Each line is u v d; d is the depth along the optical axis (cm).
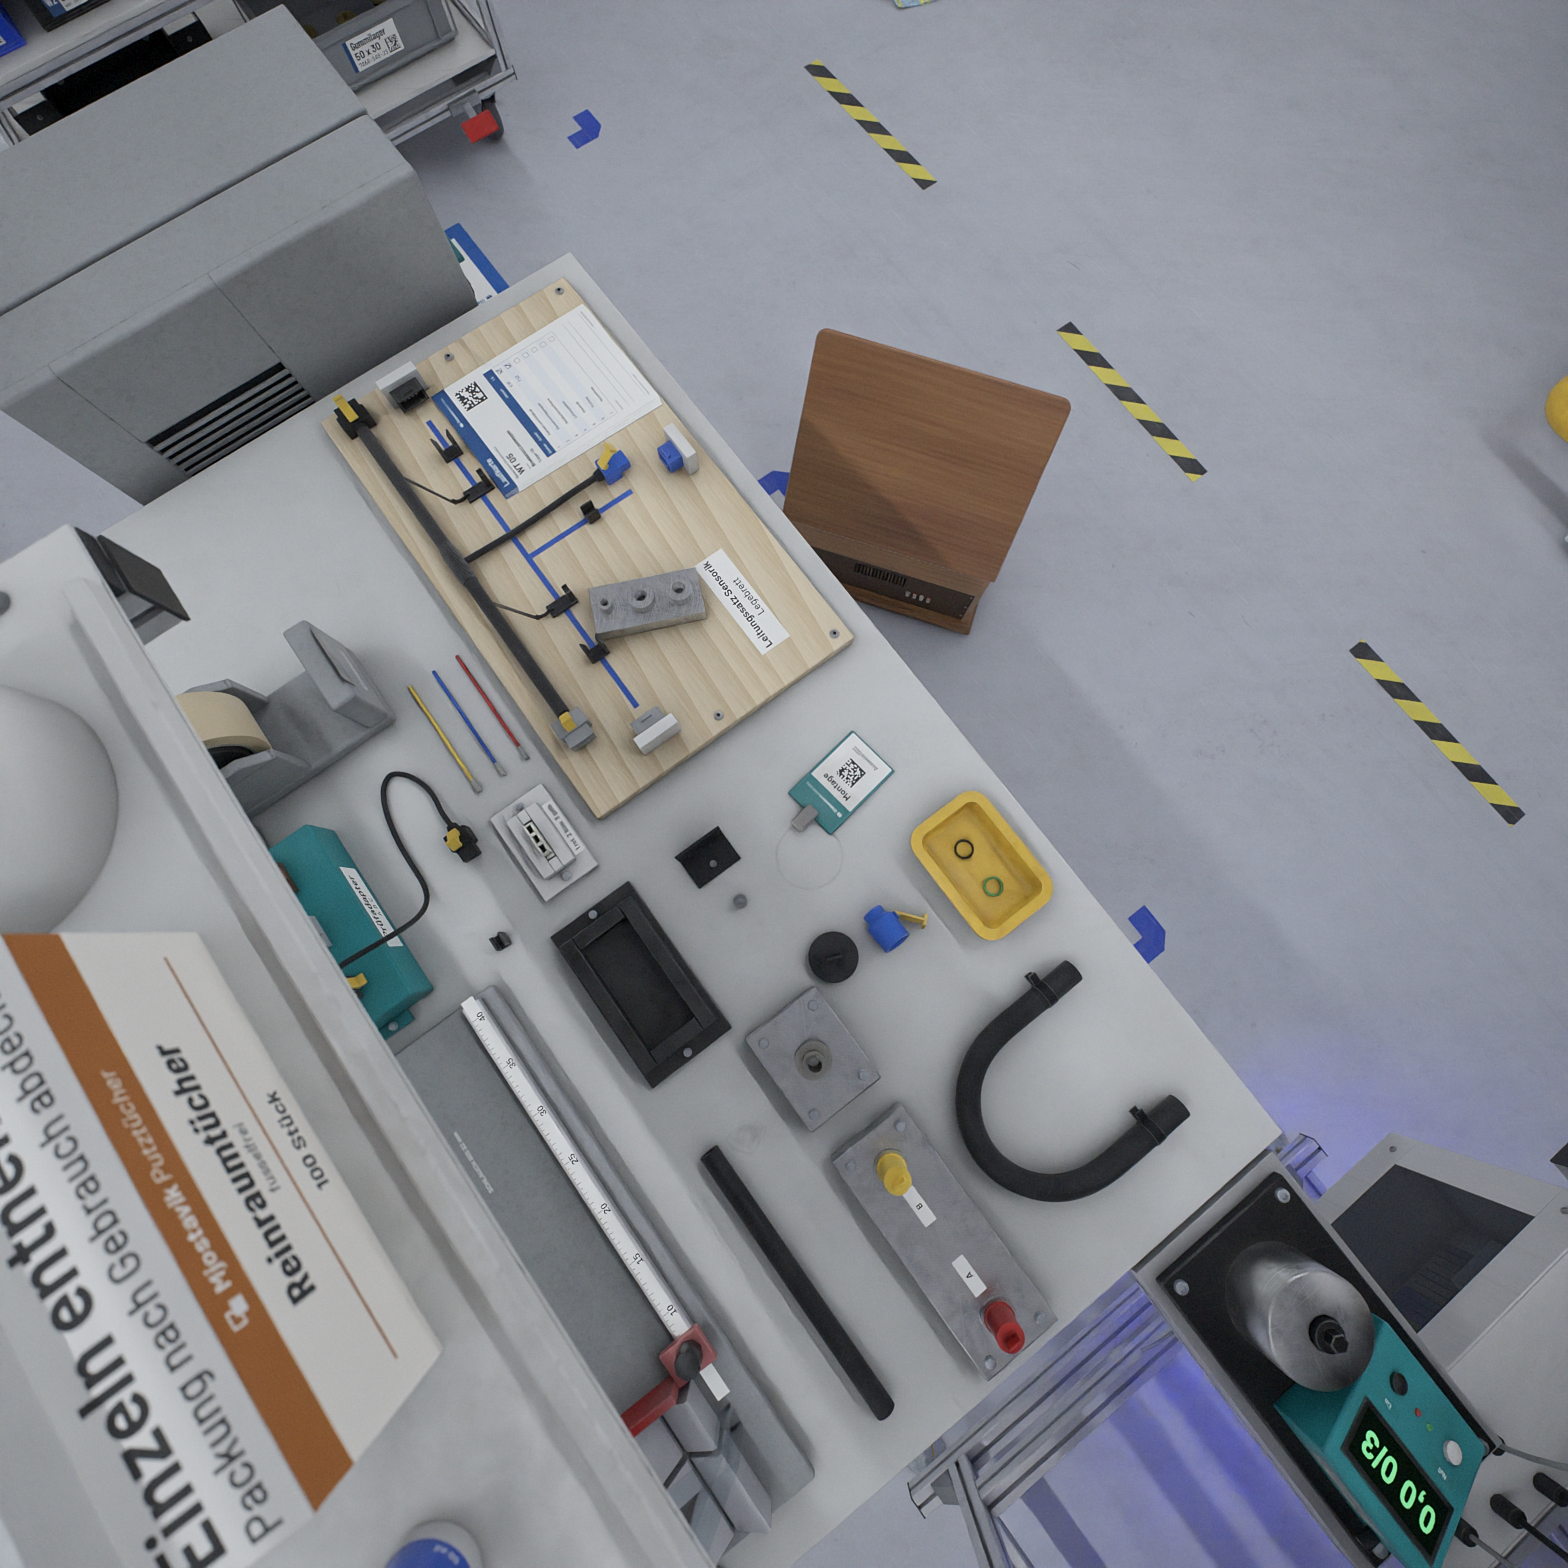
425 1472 29.9
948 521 141.8
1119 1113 68.1
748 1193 65.4
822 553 161.3
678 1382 60.3
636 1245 63.2
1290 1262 61.1
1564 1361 76.1
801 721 74.9
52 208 69.1
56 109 163.3
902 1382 63.7
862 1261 65.5
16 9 133.3
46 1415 22.3
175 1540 21.8
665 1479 59.0
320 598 76.7
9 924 31.6
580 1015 69.2
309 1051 33.0
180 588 76.8
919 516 142.6
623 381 80.0
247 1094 30.4
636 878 71.7
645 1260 63.0
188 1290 23.1
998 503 137.2
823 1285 65.1
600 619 73.1
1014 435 128.7
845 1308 64.8
